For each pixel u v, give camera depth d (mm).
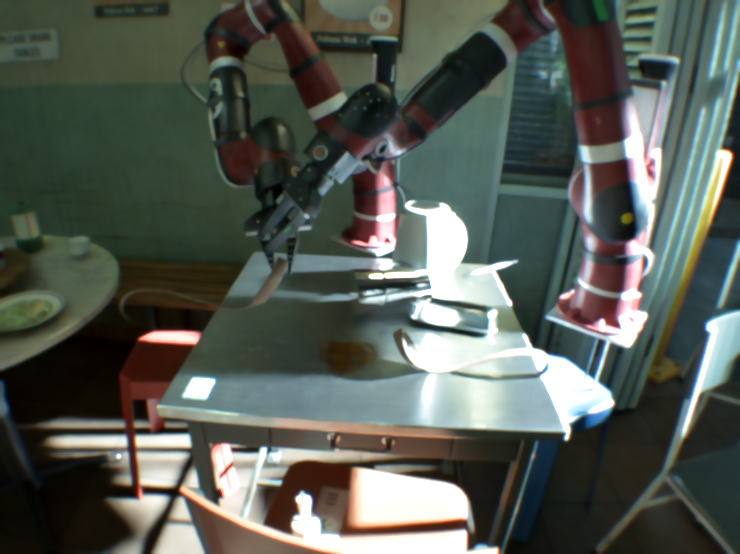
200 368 928
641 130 931
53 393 1928
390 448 855
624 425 1920
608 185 827
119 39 1724
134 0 1659
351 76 1765
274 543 530
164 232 2057
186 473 1612
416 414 840
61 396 1916
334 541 929
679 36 1365
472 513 1521
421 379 932
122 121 1858
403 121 896
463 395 892
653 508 1530
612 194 830
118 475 1576
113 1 1660
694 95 1432
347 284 1294
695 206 1607
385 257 2069
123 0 1659
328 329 1084
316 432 881
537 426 820
